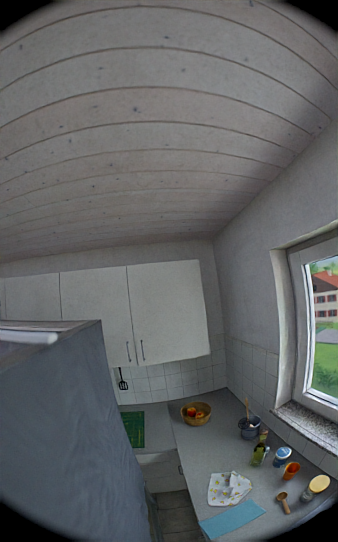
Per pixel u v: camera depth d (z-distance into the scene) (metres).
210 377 1.314
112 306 1.012
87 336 0.440
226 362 1.338
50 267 1.322
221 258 1.386
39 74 0.105
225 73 0.195
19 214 0.617
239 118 0.339
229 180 0.674
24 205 0.569
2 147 0.242
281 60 0.105
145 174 0.596
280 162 0.518
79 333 0.385
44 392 0.161
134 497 0.184
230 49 0.121
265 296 0.839
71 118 0.276
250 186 0.719
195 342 1.035
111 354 0.952
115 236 1.201
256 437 0.560
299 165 0.466
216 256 1.485
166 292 1.073
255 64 0.146
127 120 0.337
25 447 0.059
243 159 0.529
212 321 1.426
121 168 0.538
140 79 0.215
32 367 0.158
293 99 0.214
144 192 0.720
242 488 0.210
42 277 0.975
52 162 0.408
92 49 0.101
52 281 0.982
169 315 1.048
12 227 0.704
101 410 0.370
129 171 0.563
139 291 1.053
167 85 0.240
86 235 1.090
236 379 1.131
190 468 0.435
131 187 0.667
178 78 0.220
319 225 0.448
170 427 0.842
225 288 1.356
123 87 0.231
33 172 0.412
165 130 0.394
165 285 1.081
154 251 1.476
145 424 0.887
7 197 0.464
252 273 0.958
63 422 0.167
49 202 0.620
